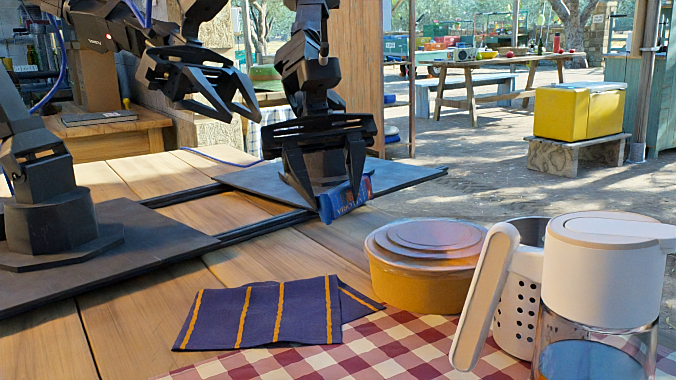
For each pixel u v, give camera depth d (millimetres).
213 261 870
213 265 855
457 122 6884
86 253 827
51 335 669
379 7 4568
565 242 327
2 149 820
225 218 1073
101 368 599
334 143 736
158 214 1026
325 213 674
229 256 887
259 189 1165
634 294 315
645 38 4356
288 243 932
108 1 733
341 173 1215
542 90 4296
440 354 597
